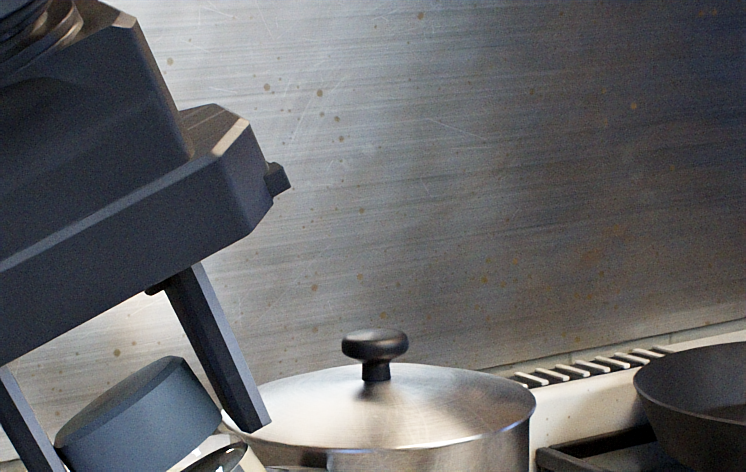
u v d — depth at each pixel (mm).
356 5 1040
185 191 367
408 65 1069
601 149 1168
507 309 1156
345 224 1071
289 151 1037
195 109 404
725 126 1225
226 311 1039
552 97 1136
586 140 1160
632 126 1179
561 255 1171
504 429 807
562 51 1132
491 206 1129
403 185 1088
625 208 1192
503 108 1116
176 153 366
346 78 1047
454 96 1093
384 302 1100
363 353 845
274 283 1053
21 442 390
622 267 1203
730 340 1226
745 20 1213
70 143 356
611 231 1190
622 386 1132
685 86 1196
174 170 367
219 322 397
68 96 351
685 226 1226
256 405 414
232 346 402
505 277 1149
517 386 883
